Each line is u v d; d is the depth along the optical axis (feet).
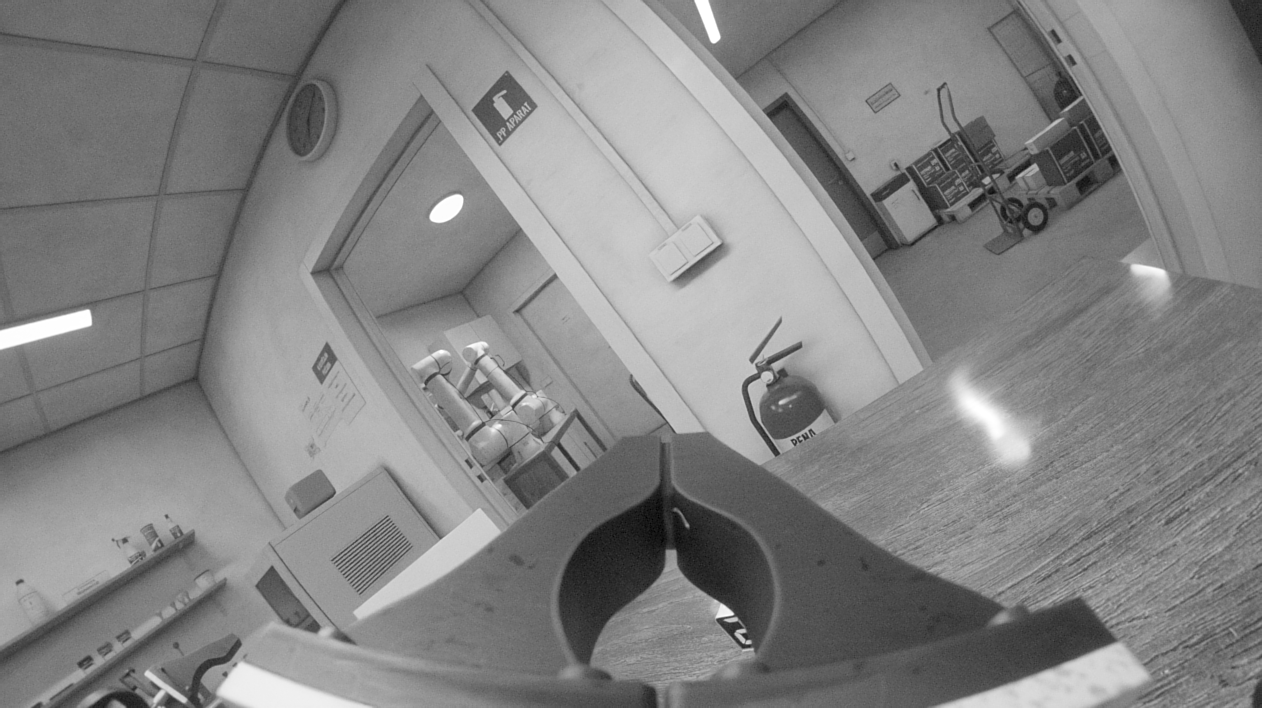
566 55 3.130
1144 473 0.761
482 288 16.178
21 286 2.561
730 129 2.925
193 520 5.819
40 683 2.562
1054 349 1.476
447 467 4.987
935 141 12.742
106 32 1.859
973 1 10.492
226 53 2.993
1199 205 1.769
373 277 10.279
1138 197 2.295
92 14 1.667
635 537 0.238
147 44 2.238
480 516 2.047
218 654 0.771
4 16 1.160
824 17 12.606
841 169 14.181
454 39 3.350
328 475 5.914
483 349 10.629
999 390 1.603
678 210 3.257
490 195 11.100
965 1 10.605
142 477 5.335
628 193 3.333
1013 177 10.773
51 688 2.643
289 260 4.860
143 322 4.764
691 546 0.245
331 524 4.202
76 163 2.399
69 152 2.265
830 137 13.991
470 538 1.979
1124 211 4.806
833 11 12.422
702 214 3.211
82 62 1.856
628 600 0.248
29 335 2.847
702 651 1.567
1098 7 1.683
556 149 3.397
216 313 6.026
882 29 12.073
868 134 13.508
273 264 5.013
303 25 3.444
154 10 2.064
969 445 1.502
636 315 3.603
